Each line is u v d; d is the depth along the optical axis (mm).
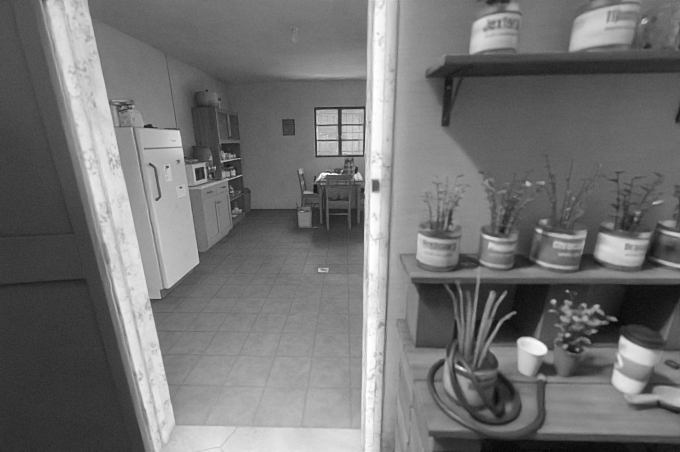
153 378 1296
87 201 975
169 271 2614
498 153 924
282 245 4008
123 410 1179
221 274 3157
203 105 4208
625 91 864
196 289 2844
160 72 3522
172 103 3766
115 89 2829
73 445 1202
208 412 1550
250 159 5901
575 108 881
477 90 876
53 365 1097
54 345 1077
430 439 722
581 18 737
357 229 4678
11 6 803
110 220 1076
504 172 939
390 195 972
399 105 895
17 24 815
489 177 945
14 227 952
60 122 883
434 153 930
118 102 2596
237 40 3202
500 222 872
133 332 1191
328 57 3907
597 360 872
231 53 3672
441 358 888
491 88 874
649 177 928
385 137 918
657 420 685
